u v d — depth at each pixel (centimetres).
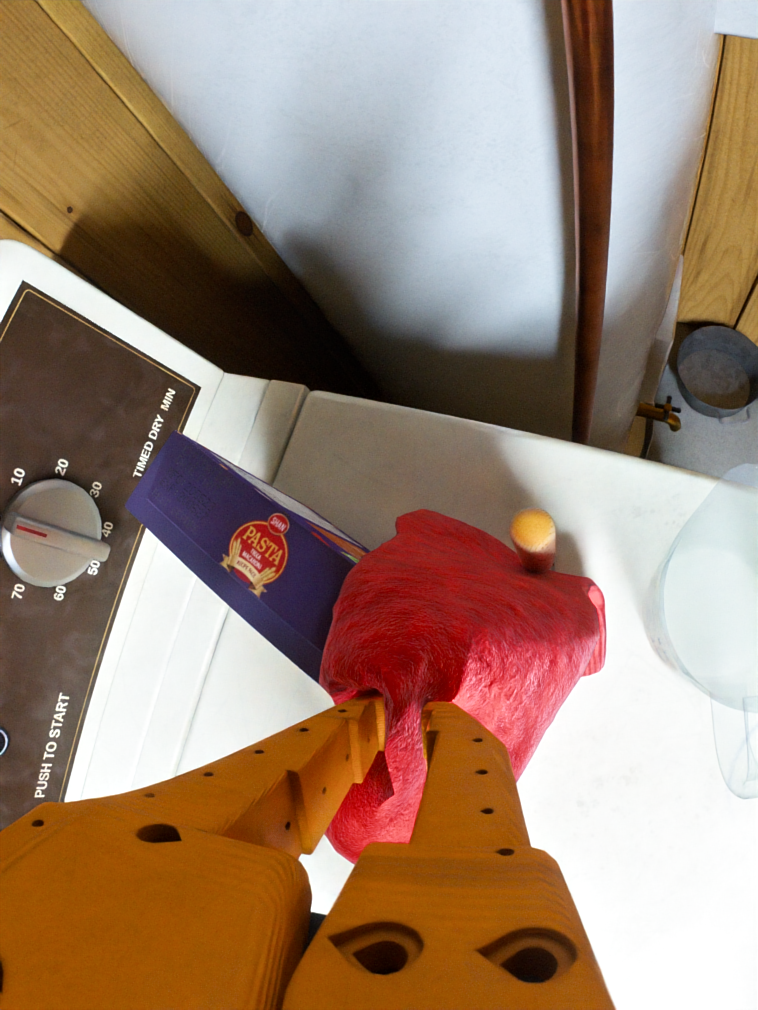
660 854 21.7
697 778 22.2
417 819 6.2
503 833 5.7
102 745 32.9
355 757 9.4
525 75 23.6
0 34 31.7
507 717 12.1
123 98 46.2
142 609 34.5
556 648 13.9
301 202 36.1
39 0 33.1
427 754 8.8
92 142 45.0
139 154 50.7
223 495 19.1
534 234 35.9
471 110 25.7
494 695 11.8
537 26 20.7
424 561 16.9
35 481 27.7
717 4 23.0
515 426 69.1
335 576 17.0
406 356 56.6
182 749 31.6
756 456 105.1
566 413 67.0
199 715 31.3
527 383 57.8
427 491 30.5
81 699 31.7
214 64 24.5
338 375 105.6
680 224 43.7
